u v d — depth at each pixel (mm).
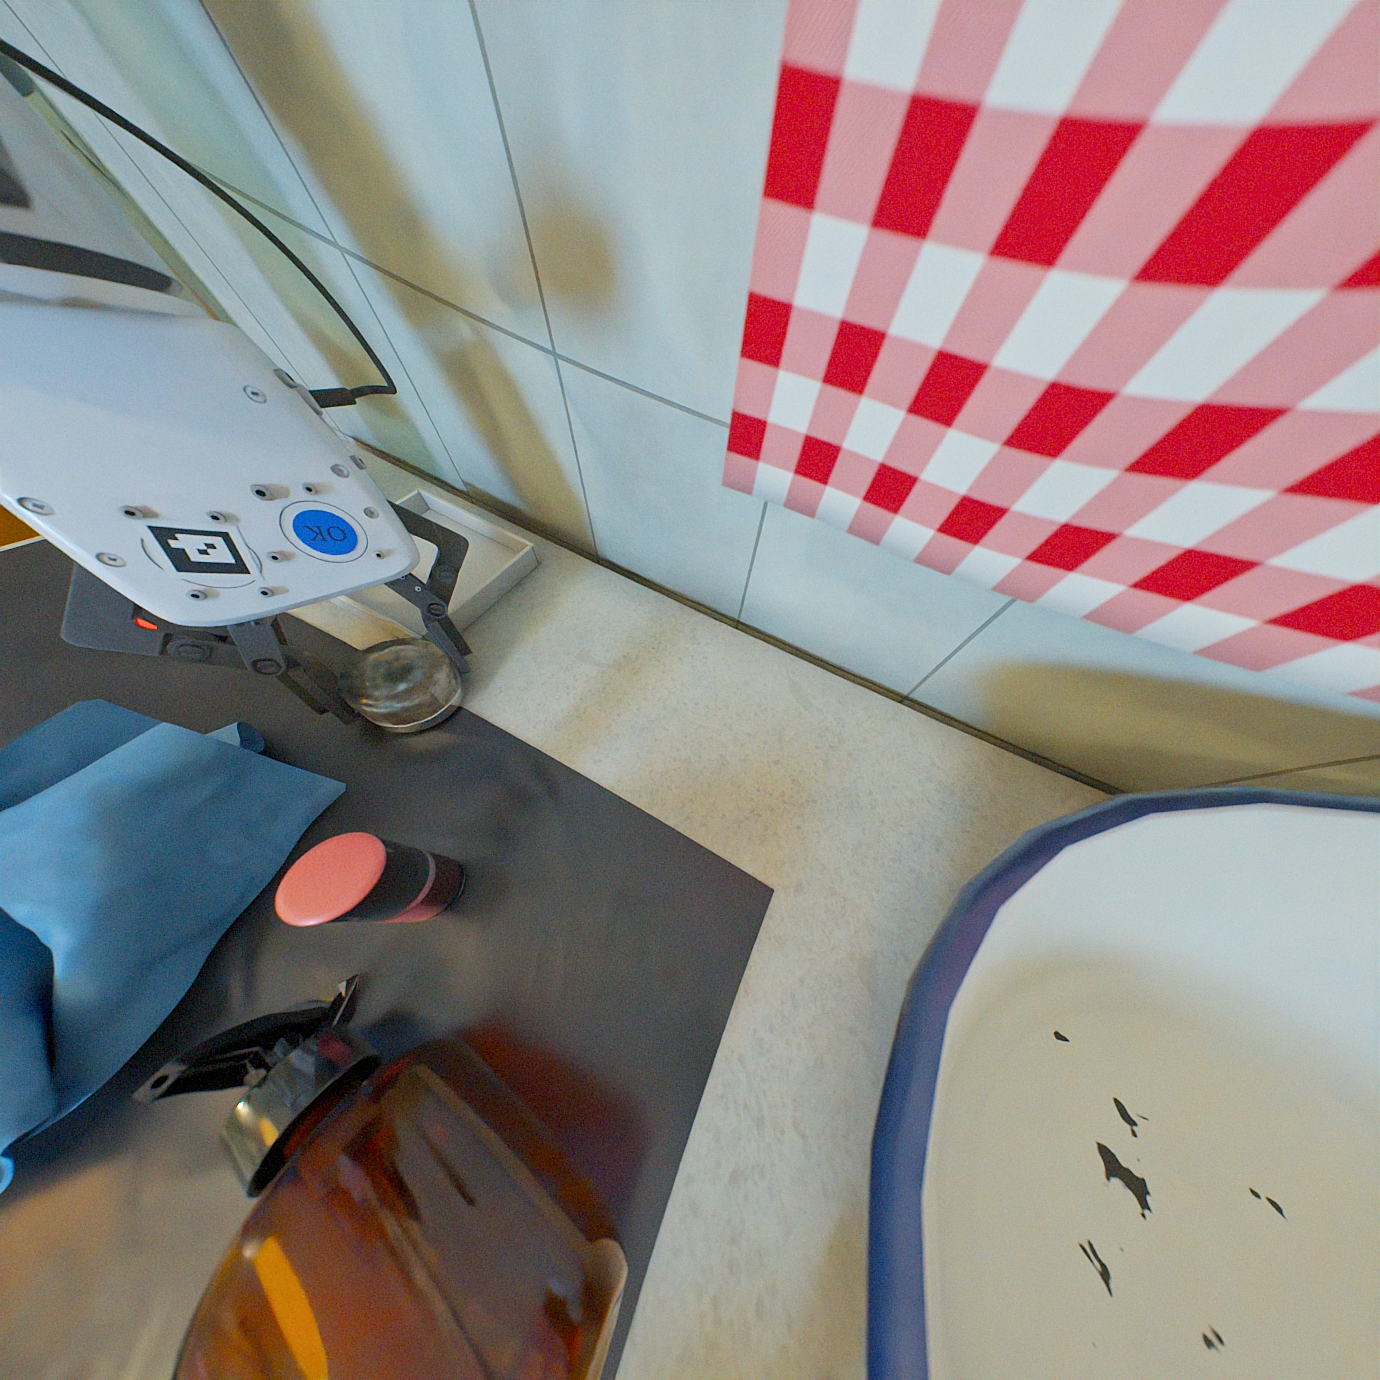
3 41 190
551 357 259
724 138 166
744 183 170
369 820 248
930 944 141
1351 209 76
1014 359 94
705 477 264
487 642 317
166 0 246
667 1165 189
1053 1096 206
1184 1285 189
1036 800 281
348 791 256
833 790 274
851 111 85
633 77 170
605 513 335
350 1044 182
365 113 226
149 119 297
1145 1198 197
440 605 262
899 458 116
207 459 191
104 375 176
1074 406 95
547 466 329
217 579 206
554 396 278
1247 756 246
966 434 106
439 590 262
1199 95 74
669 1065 202
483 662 308
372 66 213
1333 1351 189
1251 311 82
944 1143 188
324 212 274
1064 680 254
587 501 335
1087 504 107
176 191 325
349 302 313
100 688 281
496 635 321
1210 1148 206
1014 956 194
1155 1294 187
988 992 195
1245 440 93
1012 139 80
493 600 333
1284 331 83
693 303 202
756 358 115
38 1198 188
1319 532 99
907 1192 111
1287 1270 195
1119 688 244
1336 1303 193
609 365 243
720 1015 212
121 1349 174
